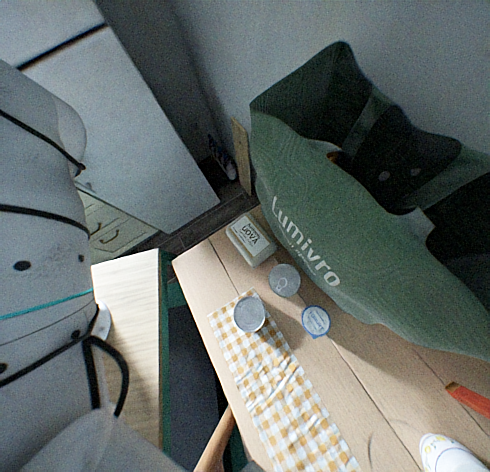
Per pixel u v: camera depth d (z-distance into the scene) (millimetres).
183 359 893
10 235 122
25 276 125
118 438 99
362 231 194
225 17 547
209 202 1370
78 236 164
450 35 201
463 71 207
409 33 228
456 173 203
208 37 720
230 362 422
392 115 274
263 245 443
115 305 492
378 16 245
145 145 784
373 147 349
